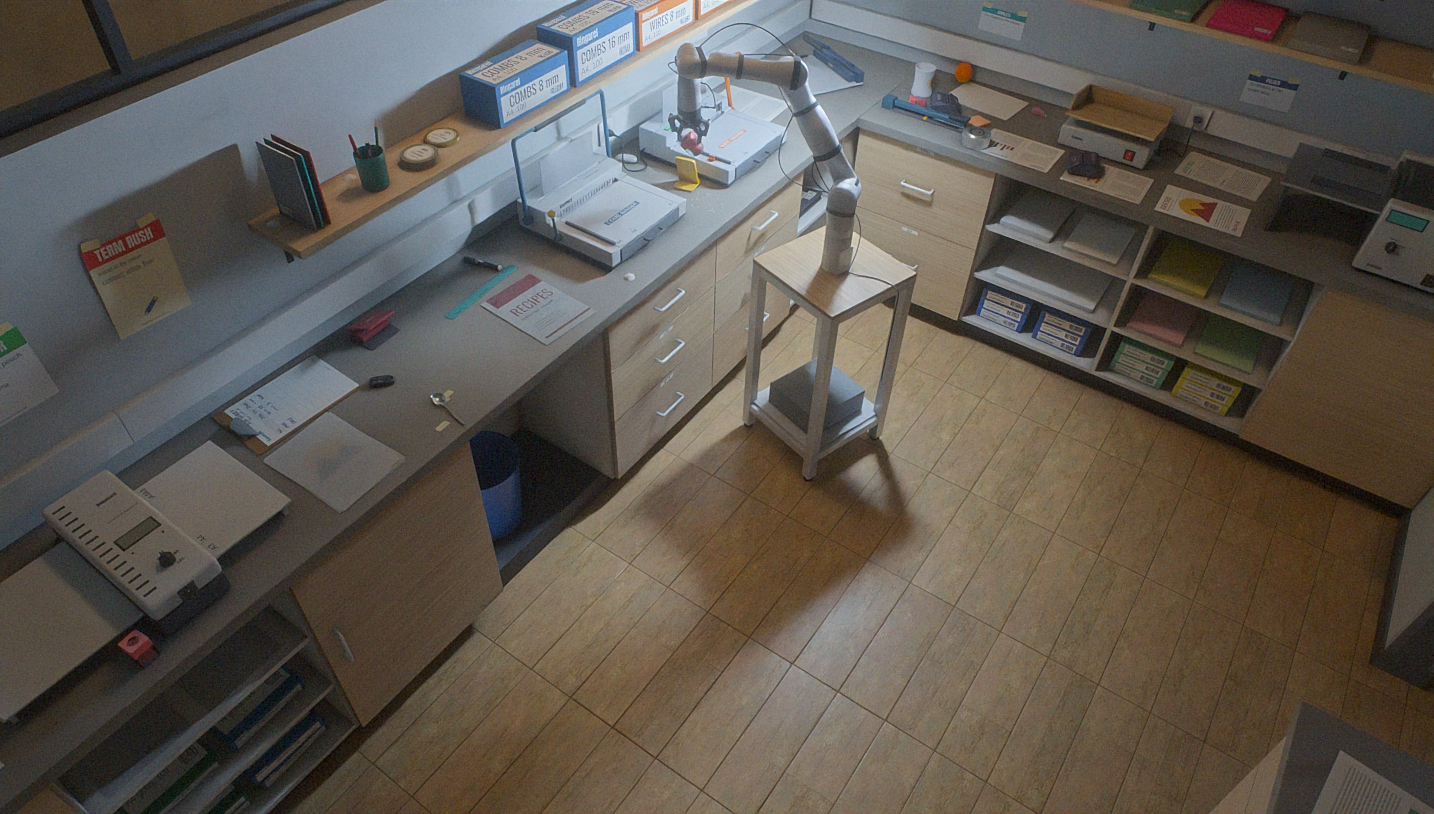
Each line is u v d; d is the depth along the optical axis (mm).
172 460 2401
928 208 3872
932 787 2731
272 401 2556
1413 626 2867
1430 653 2887
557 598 3178
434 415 2533
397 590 2580
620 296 2918
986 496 3533
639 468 3606
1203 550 3366
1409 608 2946
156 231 2182
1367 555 3361
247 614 2097
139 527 2100
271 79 2266
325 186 2503
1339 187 3062
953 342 4172
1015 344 4093
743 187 3387
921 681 2977
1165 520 3463
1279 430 3515
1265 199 3402
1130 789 2734
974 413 3851
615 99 3434
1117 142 3520
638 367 3195
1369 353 3159
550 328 2798
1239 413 3710
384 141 2636
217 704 2239
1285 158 3507
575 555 3307
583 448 3432
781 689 2950
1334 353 3229
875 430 3683
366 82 2500
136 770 2117
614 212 3122
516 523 3246
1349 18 3139
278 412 2526
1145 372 3790
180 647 2014
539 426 3533
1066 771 2771
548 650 3036
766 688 2952
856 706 2912
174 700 2244
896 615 3152
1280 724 2886
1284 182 3107
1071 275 3911
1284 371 3373
